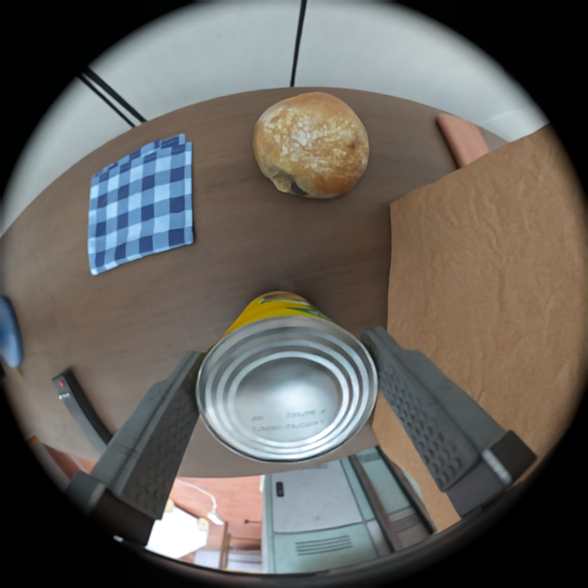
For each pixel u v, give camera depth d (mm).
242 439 68
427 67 141
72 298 137
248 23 85
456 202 84
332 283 169
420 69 150
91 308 142
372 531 254
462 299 91
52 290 130
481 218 68
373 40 113
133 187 134
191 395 66
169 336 157
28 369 125
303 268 165
